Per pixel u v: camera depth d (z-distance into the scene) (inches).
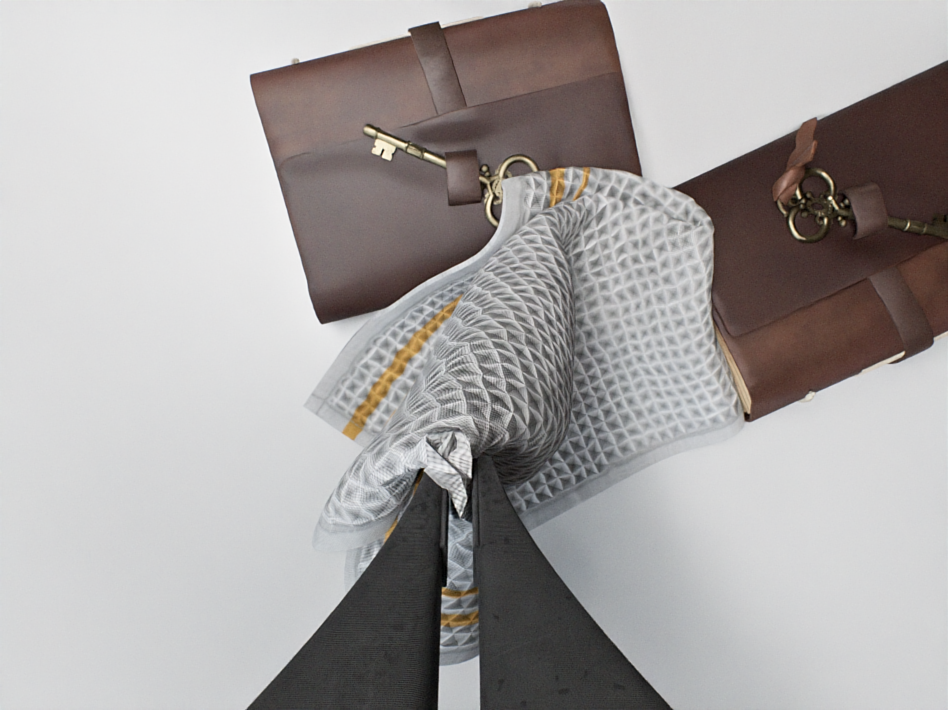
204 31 16.25
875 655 17.11
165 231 16.32
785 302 14.98
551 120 14.82
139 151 16.26
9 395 16.29
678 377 15.68
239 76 16.30
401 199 14.91
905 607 17.11
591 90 14.73
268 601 16.59
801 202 15.10
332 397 16.42
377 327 16.04
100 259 16.28
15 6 16.10
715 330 15.77
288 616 16.61
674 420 16.45
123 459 16.40
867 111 15.54
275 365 16.47
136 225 16.29
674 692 16.96
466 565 7.53
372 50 14.78
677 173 16.69
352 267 15.02
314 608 16.63
